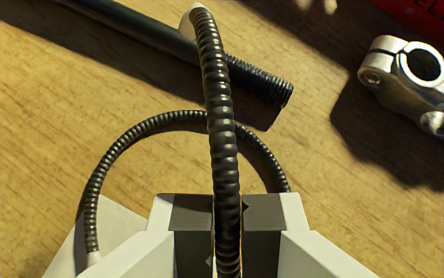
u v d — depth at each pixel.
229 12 0.255
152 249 0.078
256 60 0.245
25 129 0.212
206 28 0.102
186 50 0.222
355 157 0.230
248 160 0.222
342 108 0.240
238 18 0.254
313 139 0.231
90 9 0.223
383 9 0.269
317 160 0.227
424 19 0.256
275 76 0.242
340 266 0.073
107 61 0.232
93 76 0.228
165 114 0.218
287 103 0.237
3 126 0.211
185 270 0.090
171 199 0.095
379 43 0.231
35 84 0.222
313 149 0.229
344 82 0.247
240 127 0.221
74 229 0.197
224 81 0.092
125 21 0.222
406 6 0.256
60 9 0.241
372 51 0.233
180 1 0.253
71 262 0.191
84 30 0.238
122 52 0.236
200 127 0.225
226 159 0.089
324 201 0.219
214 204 0.093
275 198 0.096
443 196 0.228
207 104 0.091
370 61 0.226
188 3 0.254
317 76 0.246
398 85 0.221
